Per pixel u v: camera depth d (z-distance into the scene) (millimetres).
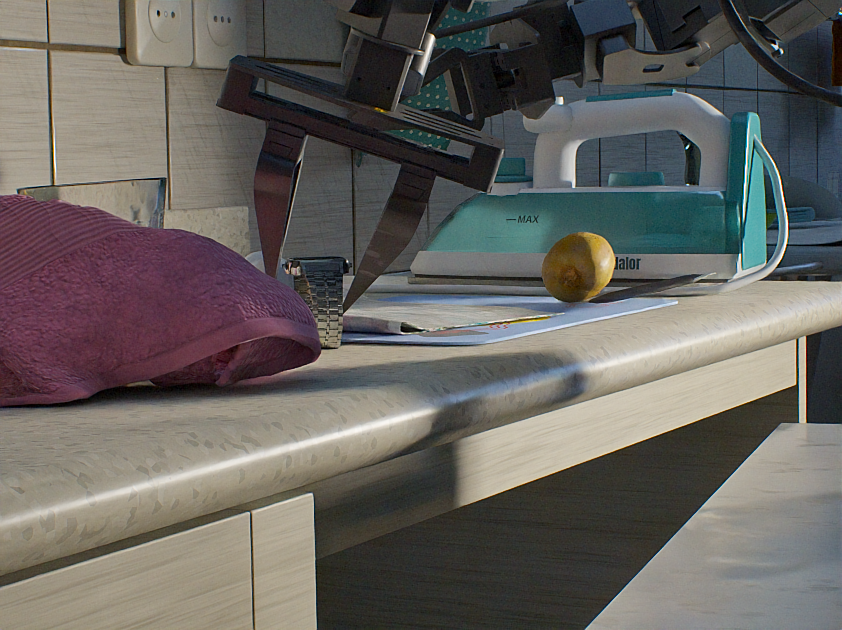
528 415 1014
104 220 877
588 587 1628
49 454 703
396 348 1068
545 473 1121
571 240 1326
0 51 1498
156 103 1677
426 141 1927
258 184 1056
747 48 835
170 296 863
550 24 1258
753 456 1330
